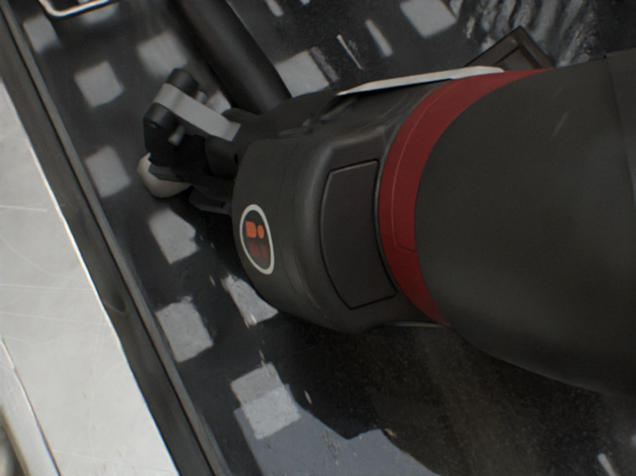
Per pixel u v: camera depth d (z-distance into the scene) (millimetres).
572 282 286
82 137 600
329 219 350
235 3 616
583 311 288
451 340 572
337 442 561
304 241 350
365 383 567
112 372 439
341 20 613
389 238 354
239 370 570
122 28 614
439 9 614
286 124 429
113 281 531
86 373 439
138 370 456
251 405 565
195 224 588
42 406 437
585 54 607
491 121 316
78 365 440
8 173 459
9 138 463
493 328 321
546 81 314
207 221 588
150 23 614
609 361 293
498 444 559
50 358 441
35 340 443
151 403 445
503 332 318
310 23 613
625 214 274
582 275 284
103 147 598
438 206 323
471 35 610
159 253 584
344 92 396
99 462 431
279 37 611
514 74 345
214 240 585
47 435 434
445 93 355
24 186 458
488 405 564
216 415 564
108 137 599
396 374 568
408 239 344
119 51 611
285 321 575
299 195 349
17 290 448
